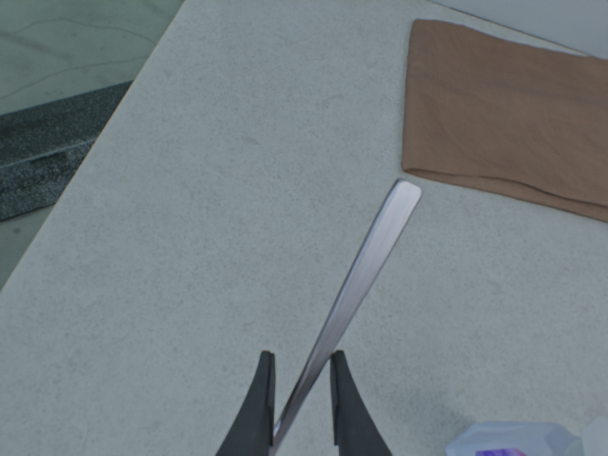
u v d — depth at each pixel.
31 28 1.660
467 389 0.445
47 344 0.412
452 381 0.446
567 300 0.499
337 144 0.543
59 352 0.411
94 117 1.538
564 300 0.498
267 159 0.522
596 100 0.609
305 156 0.531
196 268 0.459
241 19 0.605
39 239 0.450
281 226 0.490
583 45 0.658
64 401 0.396
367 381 0.436
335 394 0.146
